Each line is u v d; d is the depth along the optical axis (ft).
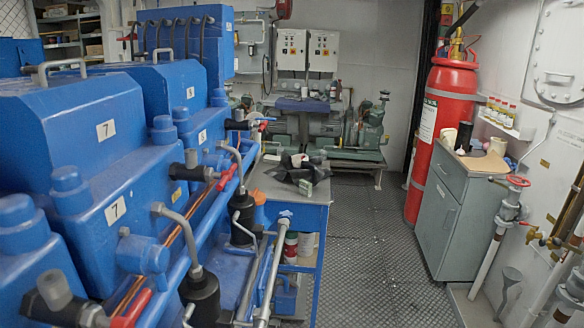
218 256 3.241
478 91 6.802
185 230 1.850
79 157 1.437
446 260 5.696
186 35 3.071
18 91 1.269
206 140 2.711
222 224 3.723
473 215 5.229
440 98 6.637
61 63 1.490
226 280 2.902
